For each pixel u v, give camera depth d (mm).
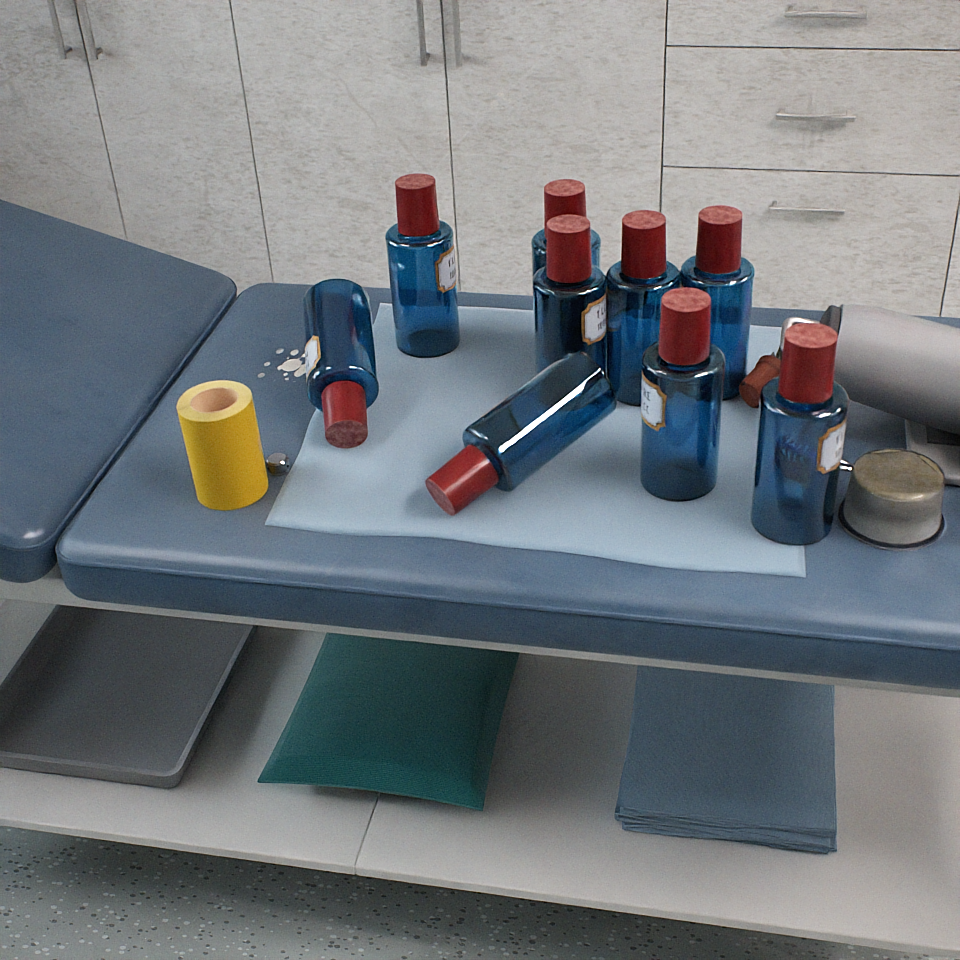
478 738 1754
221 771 1823
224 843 1722
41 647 2012
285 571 1371
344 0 2729
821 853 1664
